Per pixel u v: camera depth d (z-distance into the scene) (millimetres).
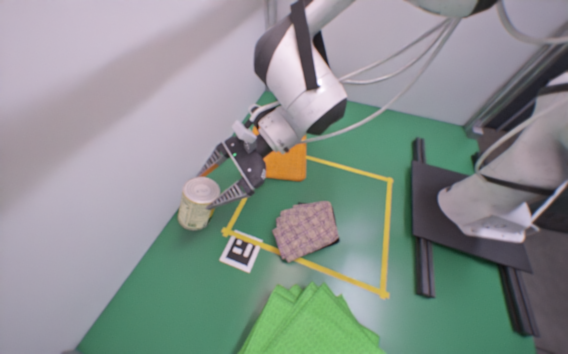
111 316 473
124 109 387
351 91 946
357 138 833
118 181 419
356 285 520
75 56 297
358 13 717
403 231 606
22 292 321
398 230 607
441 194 628
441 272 542
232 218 620
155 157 492
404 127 878
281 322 417
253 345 395
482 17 621
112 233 442
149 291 504
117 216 441
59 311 384
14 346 332
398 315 484
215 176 710
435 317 483
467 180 555
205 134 657
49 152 302
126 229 474
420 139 801
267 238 586
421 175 684
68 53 289
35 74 265
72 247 372
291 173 705
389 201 664
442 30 312
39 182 301
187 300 494
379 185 700
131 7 348
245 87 819
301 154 757
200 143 646
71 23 283
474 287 522
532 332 449
